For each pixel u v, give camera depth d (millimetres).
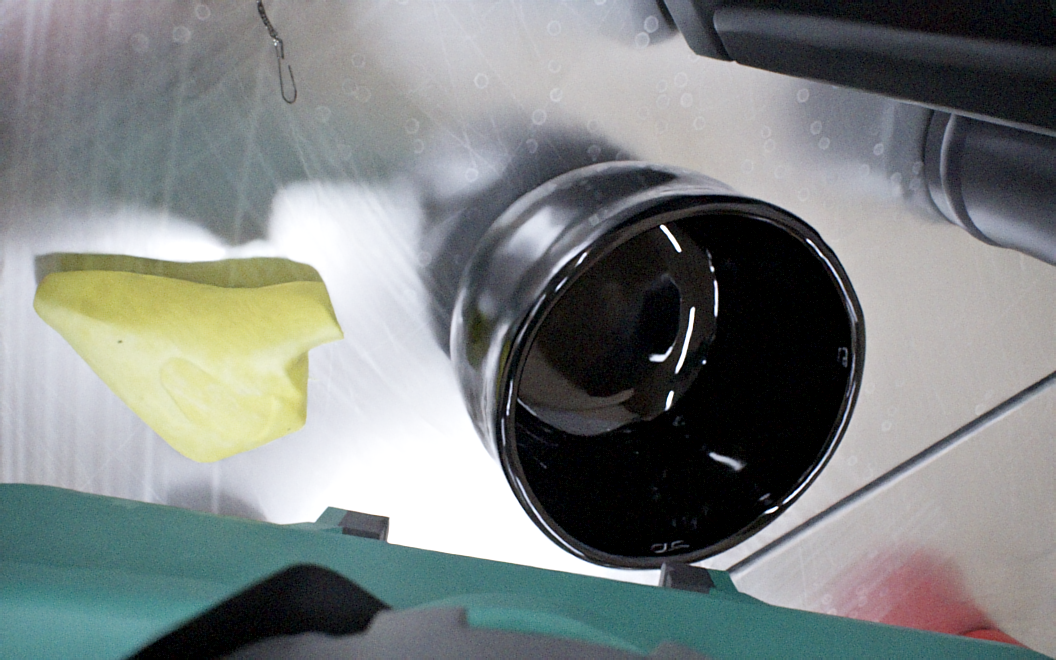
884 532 474
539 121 353
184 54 310
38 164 308
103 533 165
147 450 349
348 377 363
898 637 176
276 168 331
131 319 306
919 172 411
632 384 388
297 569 79
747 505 338
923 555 488
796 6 277
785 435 345
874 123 397
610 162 336
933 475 472
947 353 449
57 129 306
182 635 68
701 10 317
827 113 388
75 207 315
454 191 352
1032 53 199
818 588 473
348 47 325
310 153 332
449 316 368
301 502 374
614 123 362
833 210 404
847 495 460
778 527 453
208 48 312
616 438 386
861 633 175
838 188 402
